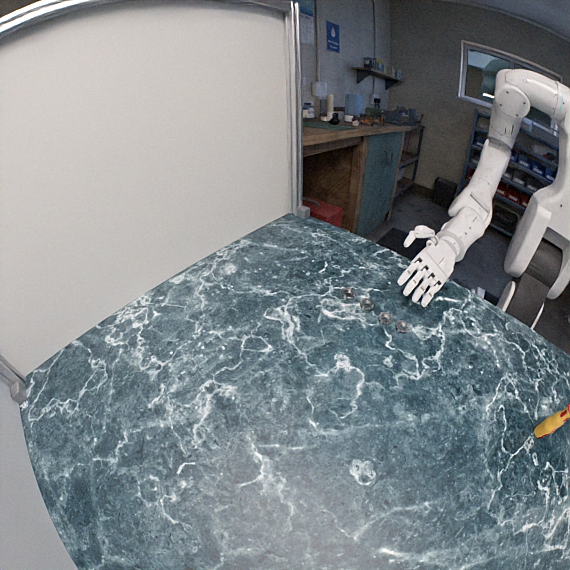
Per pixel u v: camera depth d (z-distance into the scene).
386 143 1.507
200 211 0.516
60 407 0.299
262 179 0.600
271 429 0.300
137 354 0.389
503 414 0.259
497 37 0.946
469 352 0.355
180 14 0.247
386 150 1.553
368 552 0.167
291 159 0.621
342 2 1.180
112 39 0.208
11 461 0.167
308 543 0.186
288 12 0.354
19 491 0.138
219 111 0.424
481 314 0.414
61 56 0.169
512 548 0.092
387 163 1.641
